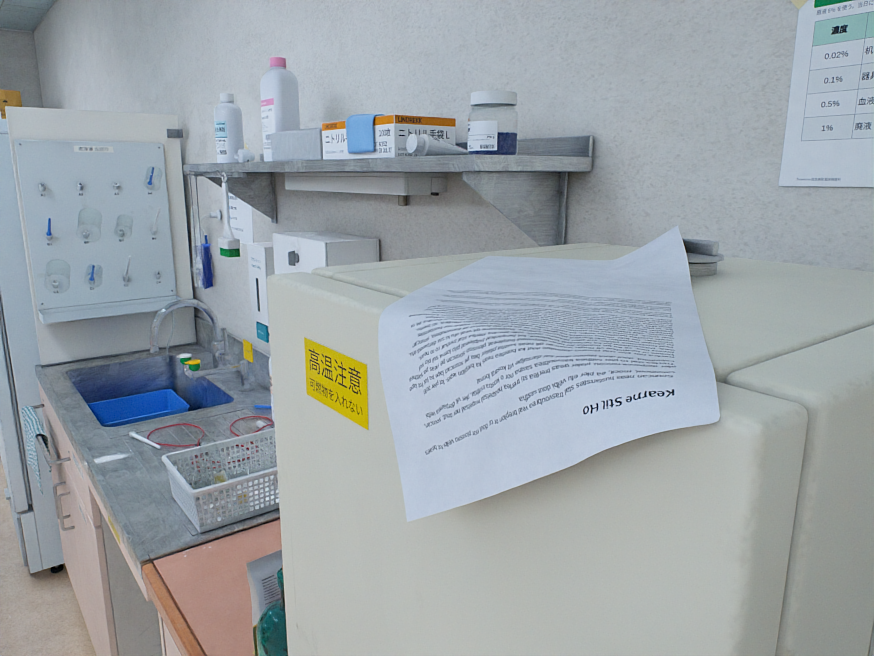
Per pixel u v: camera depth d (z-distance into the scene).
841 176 0.677
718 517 0.256
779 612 0.277
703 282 0.536
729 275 0.573
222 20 1.946
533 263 0.643
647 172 0.863
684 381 0.276
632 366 0.300
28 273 2.156
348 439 0.501
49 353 2.227
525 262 0.650
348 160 1.034
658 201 0.855
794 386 0.275
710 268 0.572
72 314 2.152
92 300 2.267
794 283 0.532
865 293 0.488
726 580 0.257
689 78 0.798
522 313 0.405
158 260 2.375
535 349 0.334
